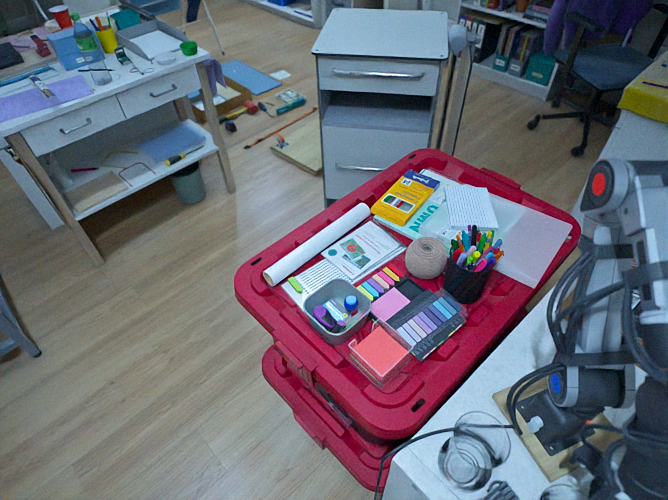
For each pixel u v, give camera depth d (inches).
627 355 21.51
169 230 82.26
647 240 17.36
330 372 28.95
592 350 21.89
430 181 41.51
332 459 52.91
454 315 31.65
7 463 53.61
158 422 56.76
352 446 39.70
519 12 107.13
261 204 86.59
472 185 42.76
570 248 36.04
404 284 34.37
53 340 66.05
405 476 25.43
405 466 25.37
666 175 18.14
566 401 22.08
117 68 65.92
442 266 33.74
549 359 29.81
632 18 89.13
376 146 64.28
